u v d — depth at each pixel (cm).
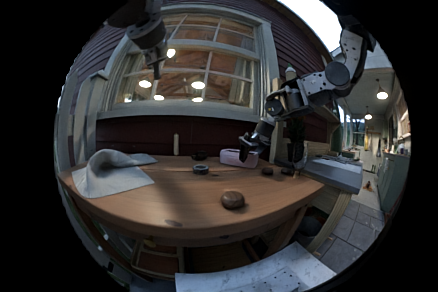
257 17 41.7
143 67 142.6
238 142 52.0
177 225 8.3
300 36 64.4
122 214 5.8
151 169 22.4
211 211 11.9
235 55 54.2
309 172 29.5
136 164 21.2
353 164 33.6
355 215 43.6
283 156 52.8
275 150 49.8
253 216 11.3
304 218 45.9
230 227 10.1
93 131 17.0
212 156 48.9
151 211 8.9
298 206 14.5
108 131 27.8
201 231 8.9
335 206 17.5
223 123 48.2
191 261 36.7
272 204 13.8
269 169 26.9
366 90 75.1
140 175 17.2
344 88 9.6
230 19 41.6
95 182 6.0
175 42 35.5
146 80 148.6
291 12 43.0
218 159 41.9
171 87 364.2
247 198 15.7
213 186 19.2
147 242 6.9
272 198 15.5
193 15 32.1
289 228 20.2
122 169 16.7
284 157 53.1
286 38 56.1
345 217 52.3
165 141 40.6
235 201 12.6
